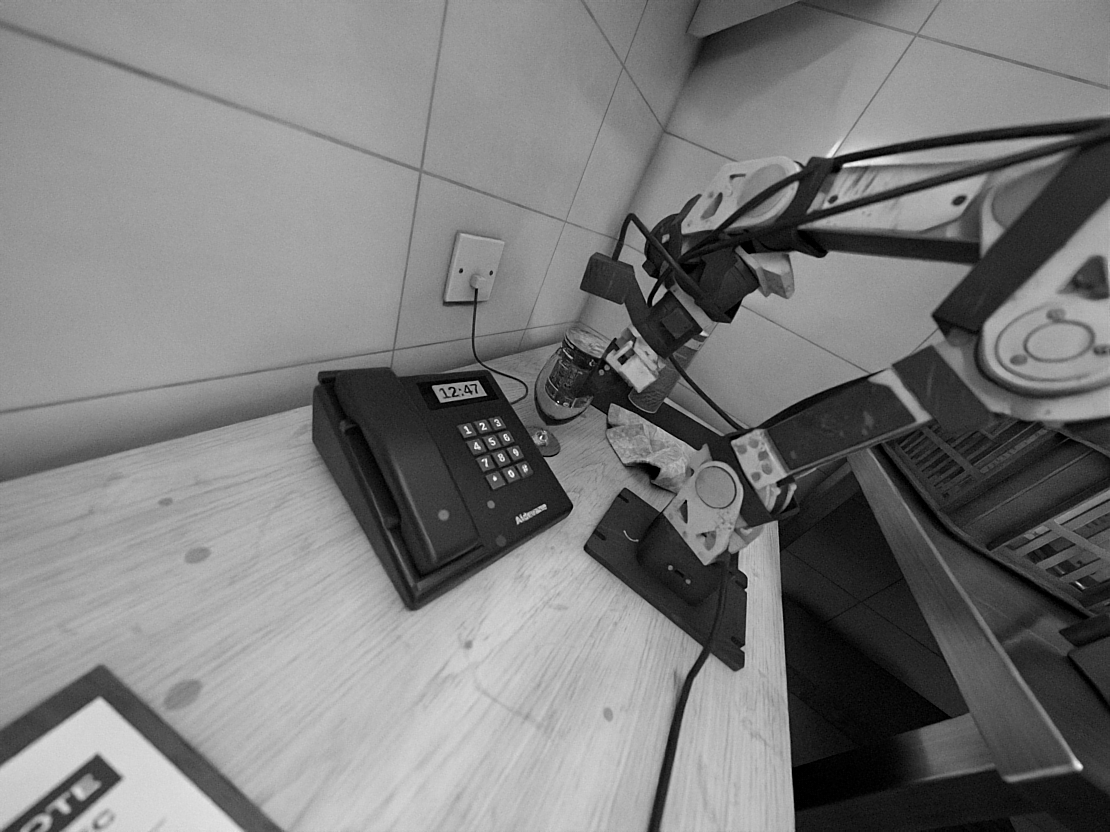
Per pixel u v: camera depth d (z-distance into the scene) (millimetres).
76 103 175
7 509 211
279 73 225
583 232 645
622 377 352
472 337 511
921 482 471
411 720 209
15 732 153
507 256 512
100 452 265
